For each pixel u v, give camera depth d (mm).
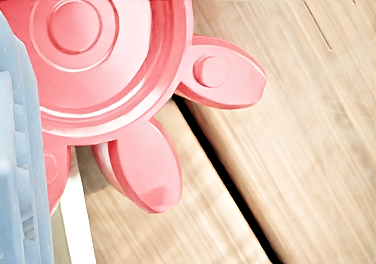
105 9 190
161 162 193
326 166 222
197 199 219
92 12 188
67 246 210
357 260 227
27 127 80
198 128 237
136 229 218
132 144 190
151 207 194
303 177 222
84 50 189
